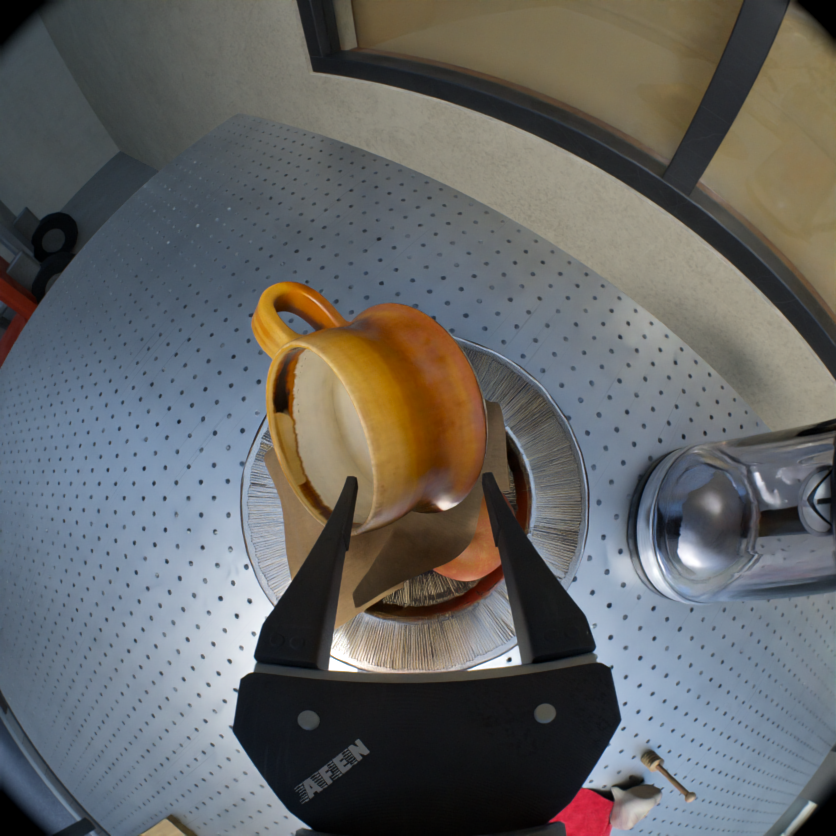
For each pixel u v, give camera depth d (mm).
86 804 184
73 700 268
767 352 423
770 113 227
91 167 2008
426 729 70
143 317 427
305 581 117
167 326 419
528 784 54
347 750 65
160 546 342
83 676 284
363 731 70
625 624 307
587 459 356
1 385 420
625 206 448
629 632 304
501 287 414
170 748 265
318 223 453
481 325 400
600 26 301
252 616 322
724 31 169
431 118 532
